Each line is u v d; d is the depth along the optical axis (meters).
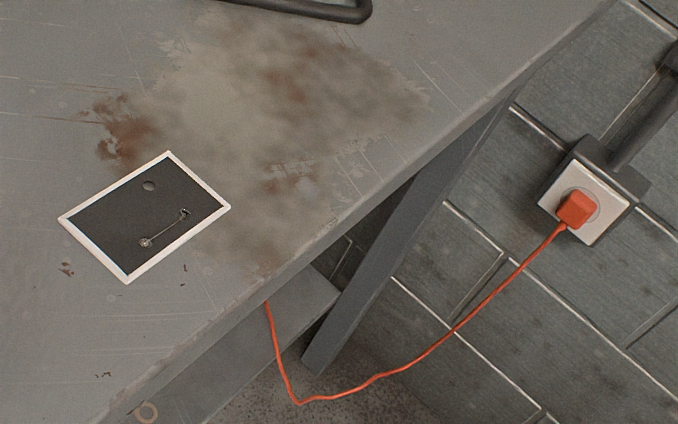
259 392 1.353
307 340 1.448
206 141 0.481
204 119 0.491
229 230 0.446
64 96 0.465
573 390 1.217
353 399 1.406
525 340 1.228
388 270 1.167
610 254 1.062
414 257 1.286
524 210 1.112
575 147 0.968
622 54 0.924
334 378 1.419
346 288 1.244
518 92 0.936
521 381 1.275
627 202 0.947
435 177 1.030
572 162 0.961
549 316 1.176
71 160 0.439
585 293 1.117
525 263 1.051
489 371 1.308
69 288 0.391
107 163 0.446
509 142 1.073
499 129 1.073
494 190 1.126
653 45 0.898
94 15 0.515
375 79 0.572
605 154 0.978
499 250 1.175
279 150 0.497
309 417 1.356
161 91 0.494
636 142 0.926
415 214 1.082
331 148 0.514
